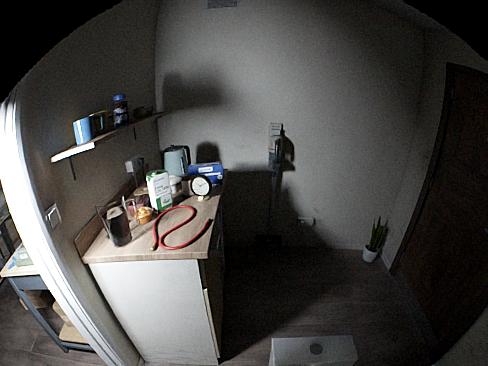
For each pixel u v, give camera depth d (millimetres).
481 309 1036
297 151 1709
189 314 1114
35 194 484
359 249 2422
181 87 1261
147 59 944
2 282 1857
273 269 2137
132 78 884
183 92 1294
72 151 527
